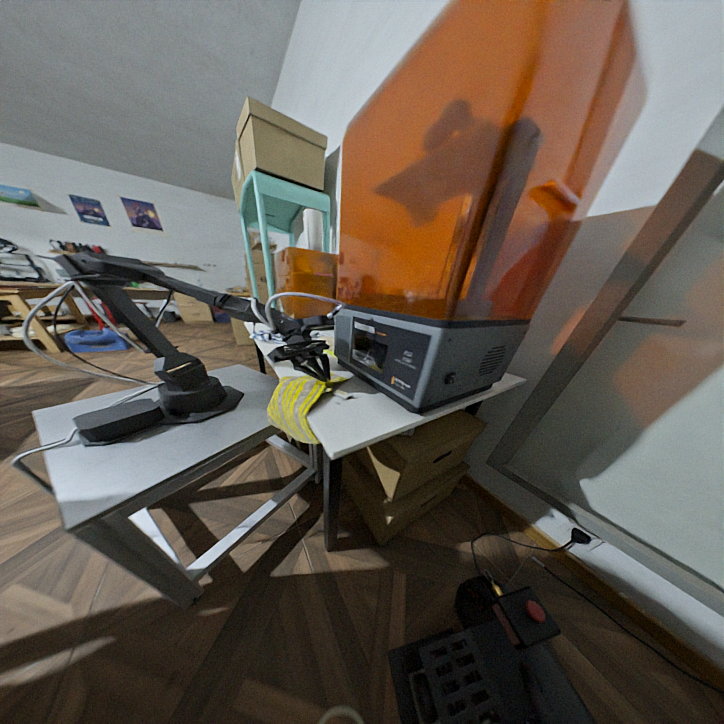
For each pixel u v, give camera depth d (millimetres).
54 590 523
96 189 2992
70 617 484
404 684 415
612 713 414
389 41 765
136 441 419
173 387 485
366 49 857
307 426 344
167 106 1868
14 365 1722
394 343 346
